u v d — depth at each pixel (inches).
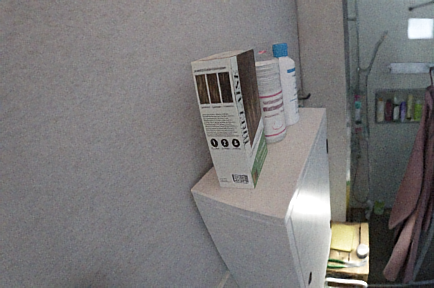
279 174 10.94
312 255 13.20
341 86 33.47
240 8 16.01
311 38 32.58
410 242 34.26
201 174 10.95
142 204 6.45
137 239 5.69
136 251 5.44
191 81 10.64
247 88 10.15
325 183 19.75
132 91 6.66
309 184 12.87
